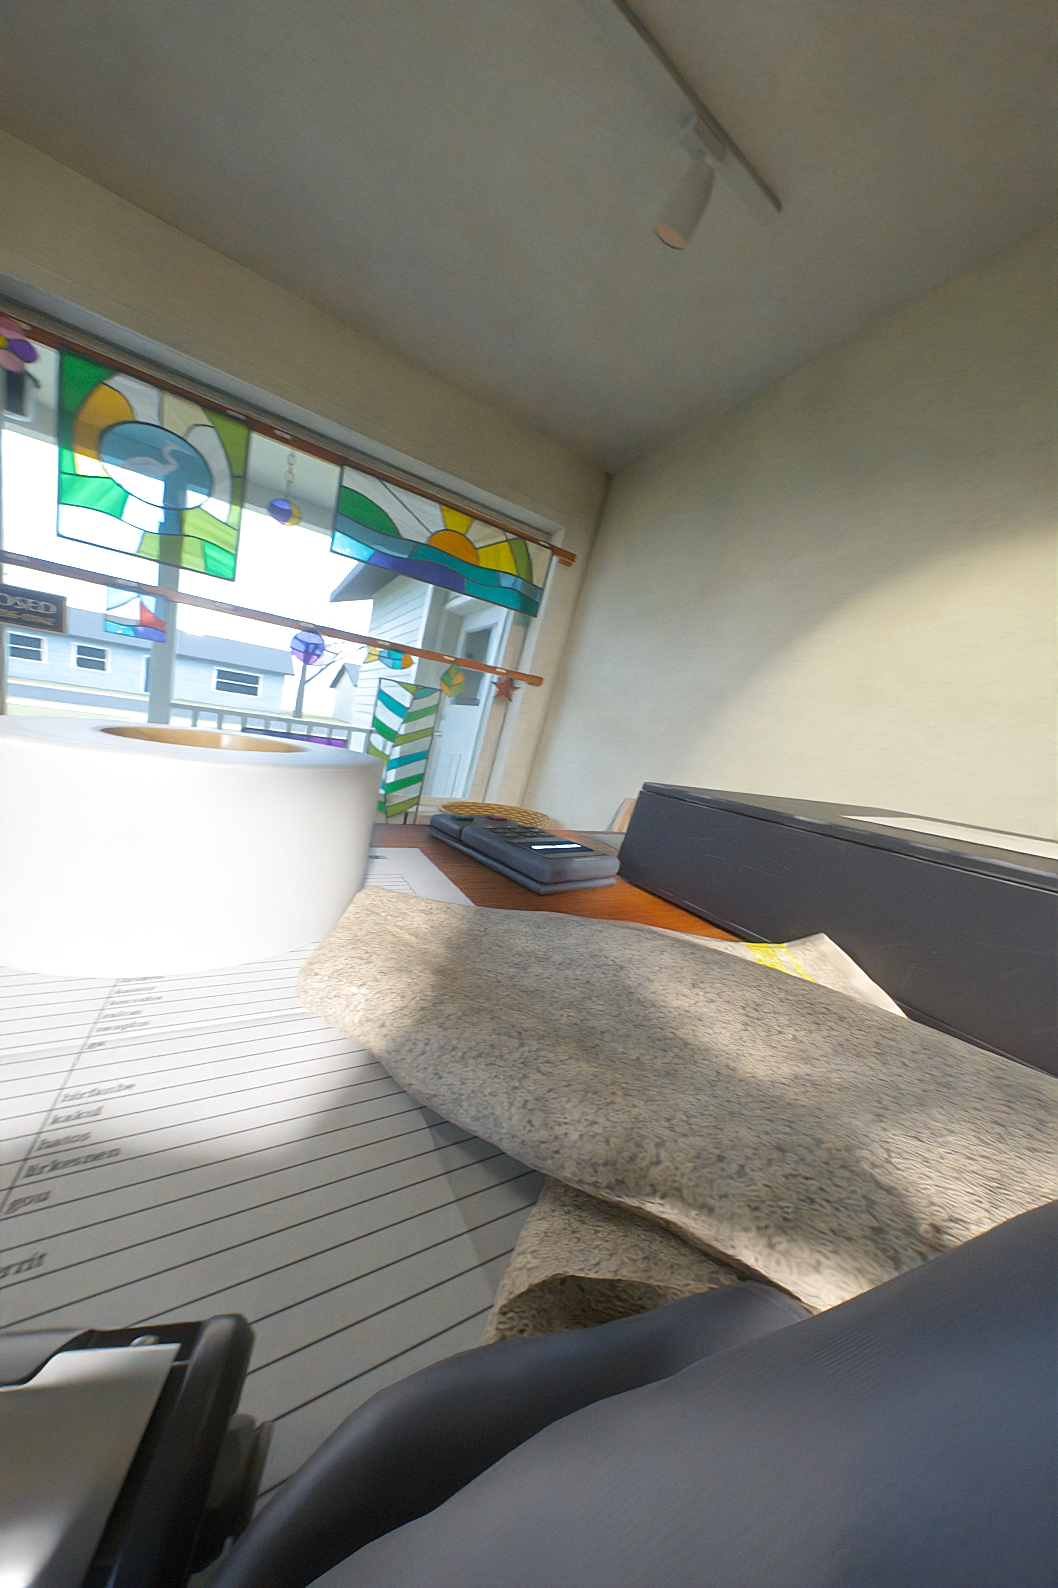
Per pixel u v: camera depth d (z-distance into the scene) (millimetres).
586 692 1876
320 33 761
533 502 1736
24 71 870
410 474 1612
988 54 678
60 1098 116
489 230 1021
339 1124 121
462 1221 102
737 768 1282
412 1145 118
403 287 1189
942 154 790
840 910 246
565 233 1004
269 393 1297
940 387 973
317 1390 74
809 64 713
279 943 192
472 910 236
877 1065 112
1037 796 801
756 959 250
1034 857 237
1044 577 819
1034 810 802
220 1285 85
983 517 895
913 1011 217
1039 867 195
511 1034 124
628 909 321
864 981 228
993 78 699
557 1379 56
